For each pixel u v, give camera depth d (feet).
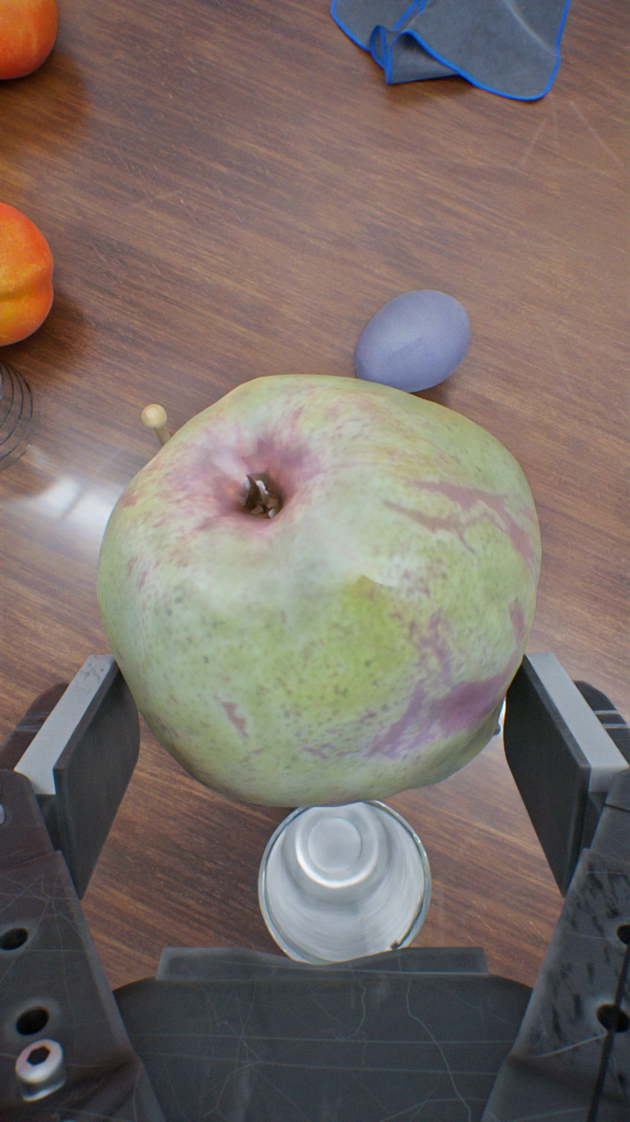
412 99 1.735
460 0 1.665
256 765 0.340
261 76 1.736
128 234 1.643
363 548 0.310
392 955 0.228
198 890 1.378
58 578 1.487
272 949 1.361
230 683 0.319
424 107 1.731
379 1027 0.201
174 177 1.675
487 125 1.726
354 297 1.628
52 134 1.689
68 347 1.586
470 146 1.713
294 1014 0.205
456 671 0.337
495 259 1.656
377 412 0.345
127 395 1.568
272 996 0.211
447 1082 0.186
